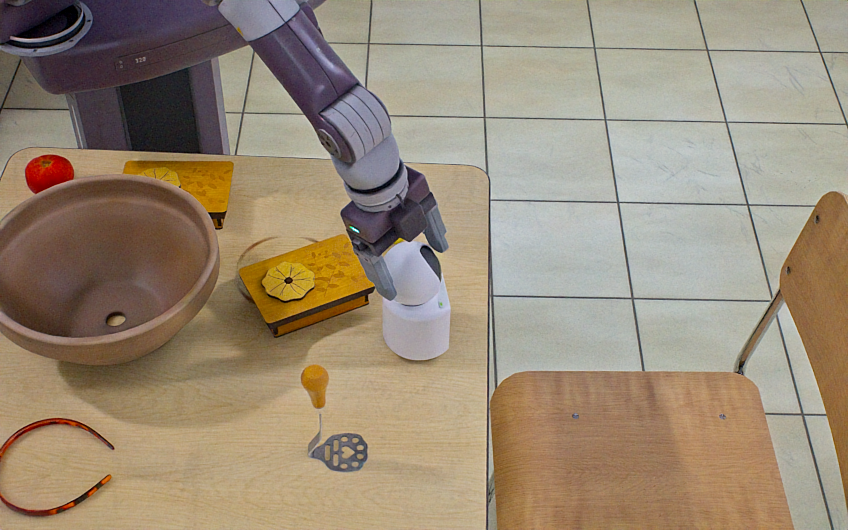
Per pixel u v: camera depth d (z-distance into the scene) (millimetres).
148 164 1687
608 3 3356
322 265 1555
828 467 2284
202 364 1488
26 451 1394
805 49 3217
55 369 1479
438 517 1340
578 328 2519
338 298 1515
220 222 1648
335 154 1258
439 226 1402
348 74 1247
